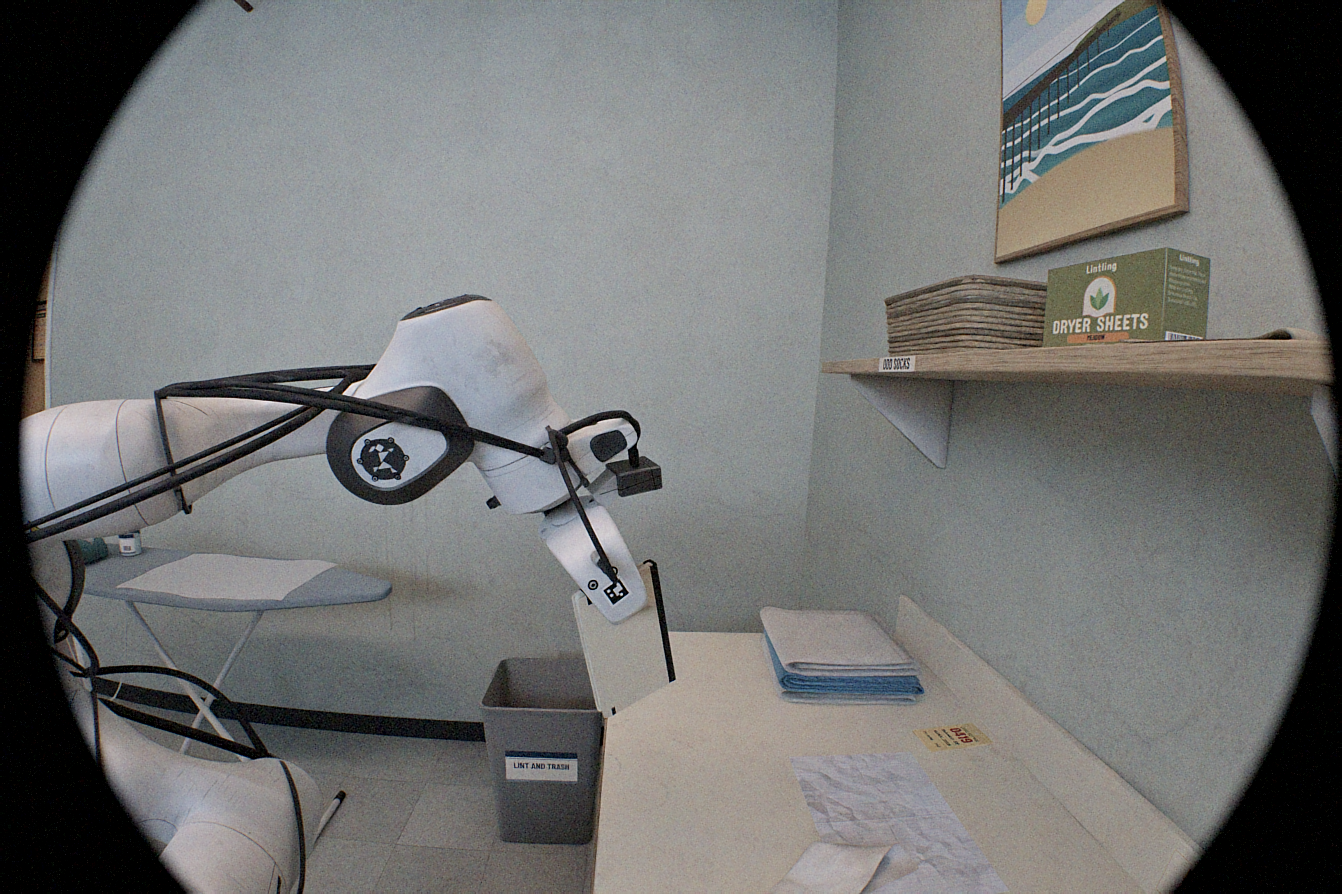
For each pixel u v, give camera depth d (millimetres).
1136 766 661
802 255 2075
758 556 2218
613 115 1963
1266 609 507
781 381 2132
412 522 2108
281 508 2065
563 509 528
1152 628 668
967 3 1107
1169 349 403
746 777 840
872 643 1119
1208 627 583
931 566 1260
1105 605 754
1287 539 489
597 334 2063
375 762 2033
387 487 417
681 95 1969
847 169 1879
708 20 1937
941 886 632
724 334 2094
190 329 1951
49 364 1897
